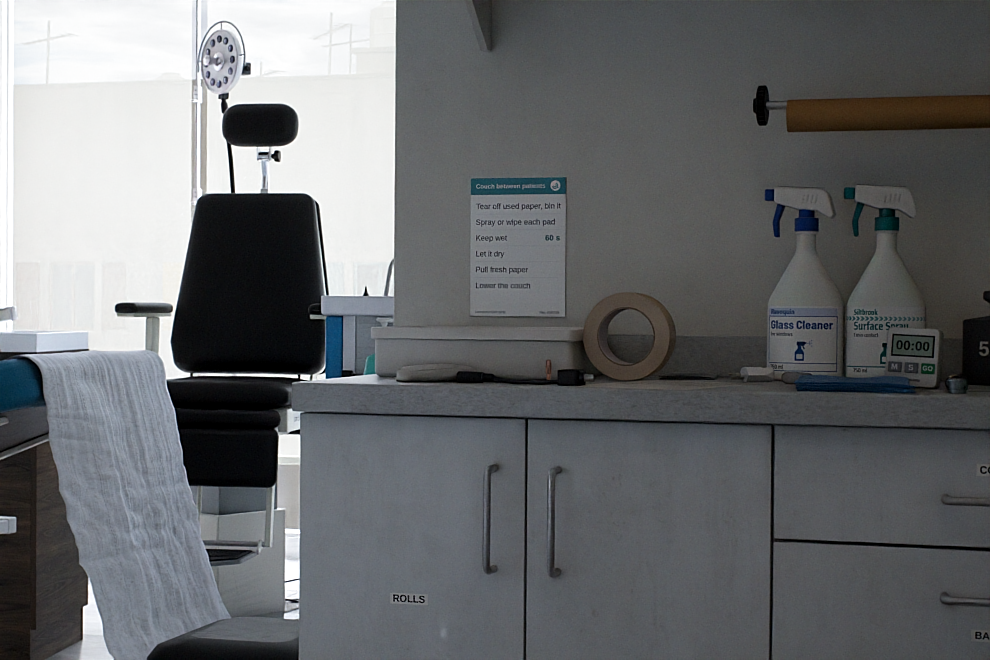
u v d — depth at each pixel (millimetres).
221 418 5088
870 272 2407
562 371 2245
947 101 2394
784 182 2560
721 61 2583
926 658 2096
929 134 2502
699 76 2593
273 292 5529
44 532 4701
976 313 2486
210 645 2636
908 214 2403
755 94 2570
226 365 5524
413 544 2275
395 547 2282
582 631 2214
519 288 2670
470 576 2254
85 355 3387
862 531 2116
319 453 2311
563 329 2403
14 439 3571
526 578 2244
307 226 5560
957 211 2492
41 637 4731
